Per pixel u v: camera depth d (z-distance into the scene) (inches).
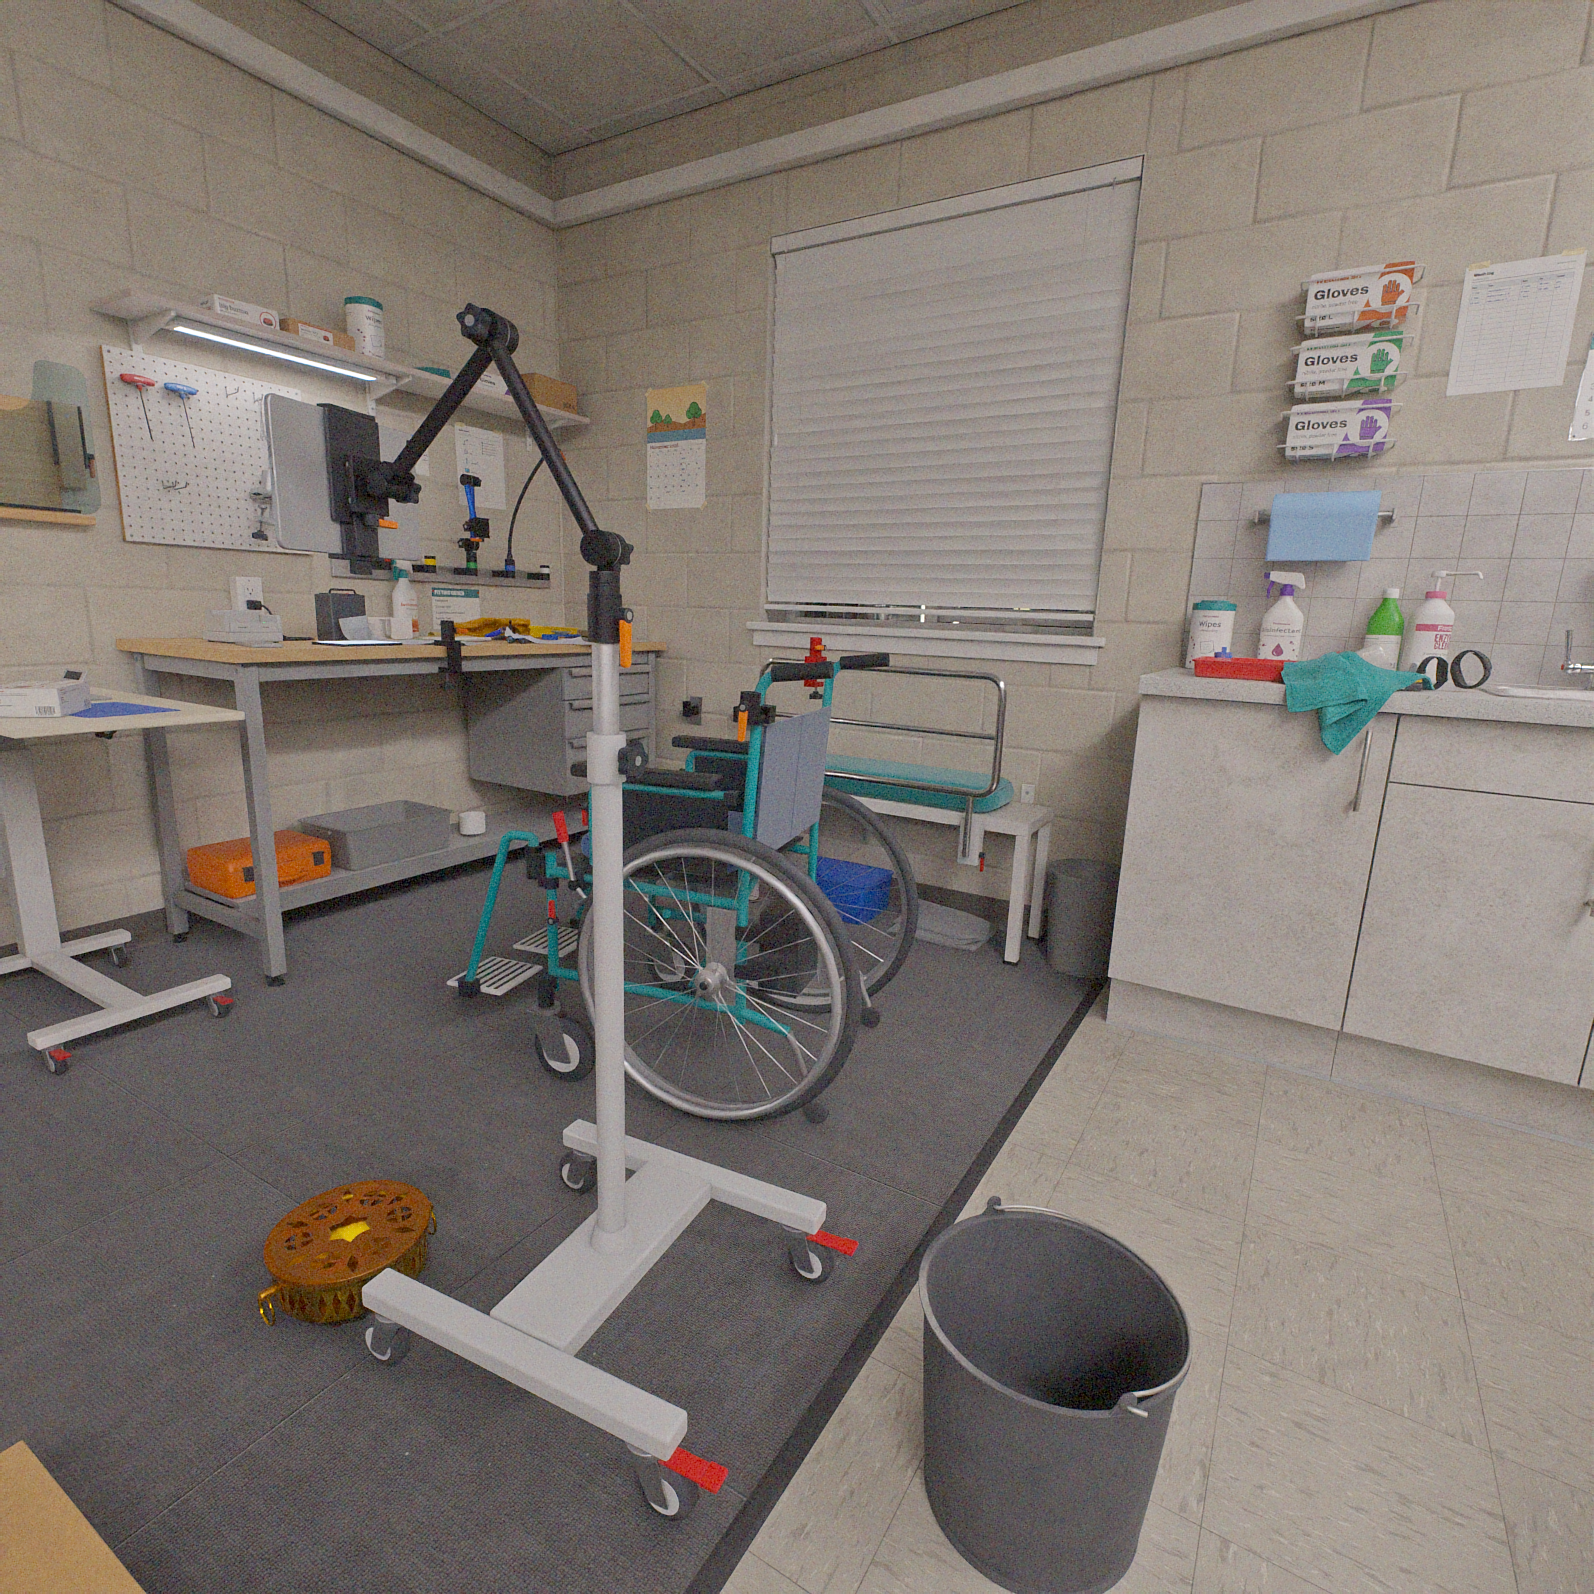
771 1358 47.51
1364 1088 77.38
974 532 109.18
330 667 90.55
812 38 102.31
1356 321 82.51
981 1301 44.45
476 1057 77.65
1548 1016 67.73
